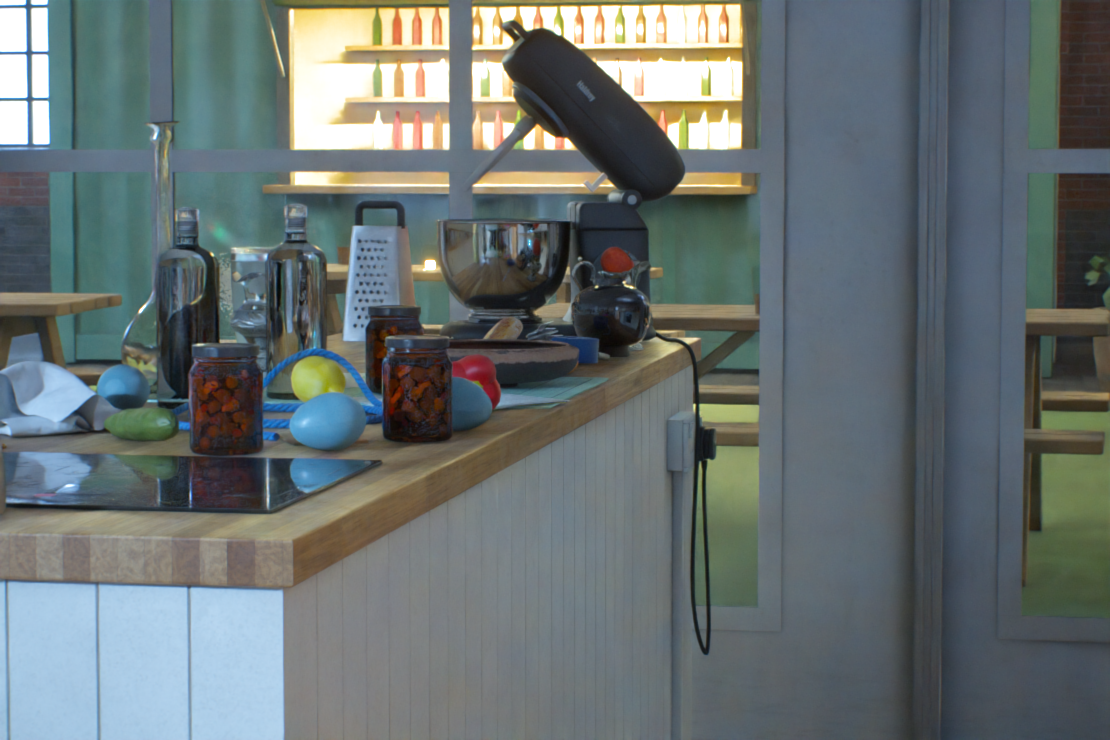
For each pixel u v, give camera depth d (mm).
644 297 3989
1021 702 4924
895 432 4930
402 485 2389
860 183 4908
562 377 3579
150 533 2071
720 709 5028
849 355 4937
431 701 2562
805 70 4914
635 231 4292
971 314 4887
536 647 3094
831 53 4903
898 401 4925
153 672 2078
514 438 2886
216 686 2069
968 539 4918
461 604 2689
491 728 2846
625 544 3746
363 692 2304
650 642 4001
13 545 2079
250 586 2058
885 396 4929
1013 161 4848
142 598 2075
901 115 4885
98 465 2507
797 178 4930
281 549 2038
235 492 2300
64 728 2095
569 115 4256
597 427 3496
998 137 4855
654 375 3919
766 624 4995
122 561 2063
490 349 3334
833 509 4964
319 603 2159
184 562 2054
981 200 4868
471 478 2671
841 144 4911
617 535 3674
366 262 4356
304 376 3145
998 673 4928
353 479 2429
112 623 2081
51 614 2090
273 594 2055
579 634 3382
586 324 3968
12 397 2849
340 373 3157
